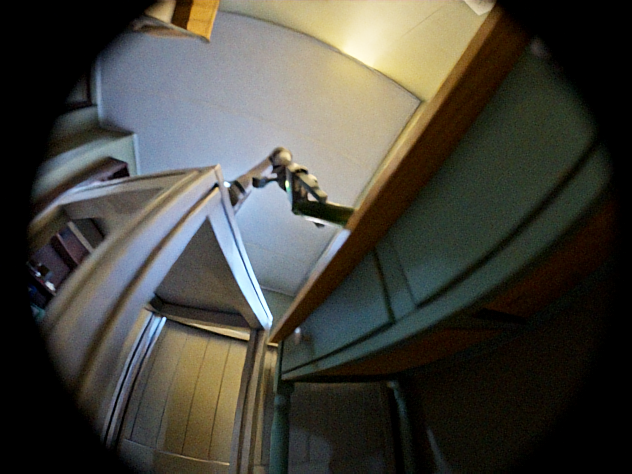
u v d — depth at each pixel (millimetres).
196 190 146
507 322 220
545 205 63
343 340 213
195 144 1292
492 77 85
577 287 187
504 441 202
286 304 2841
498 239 85
